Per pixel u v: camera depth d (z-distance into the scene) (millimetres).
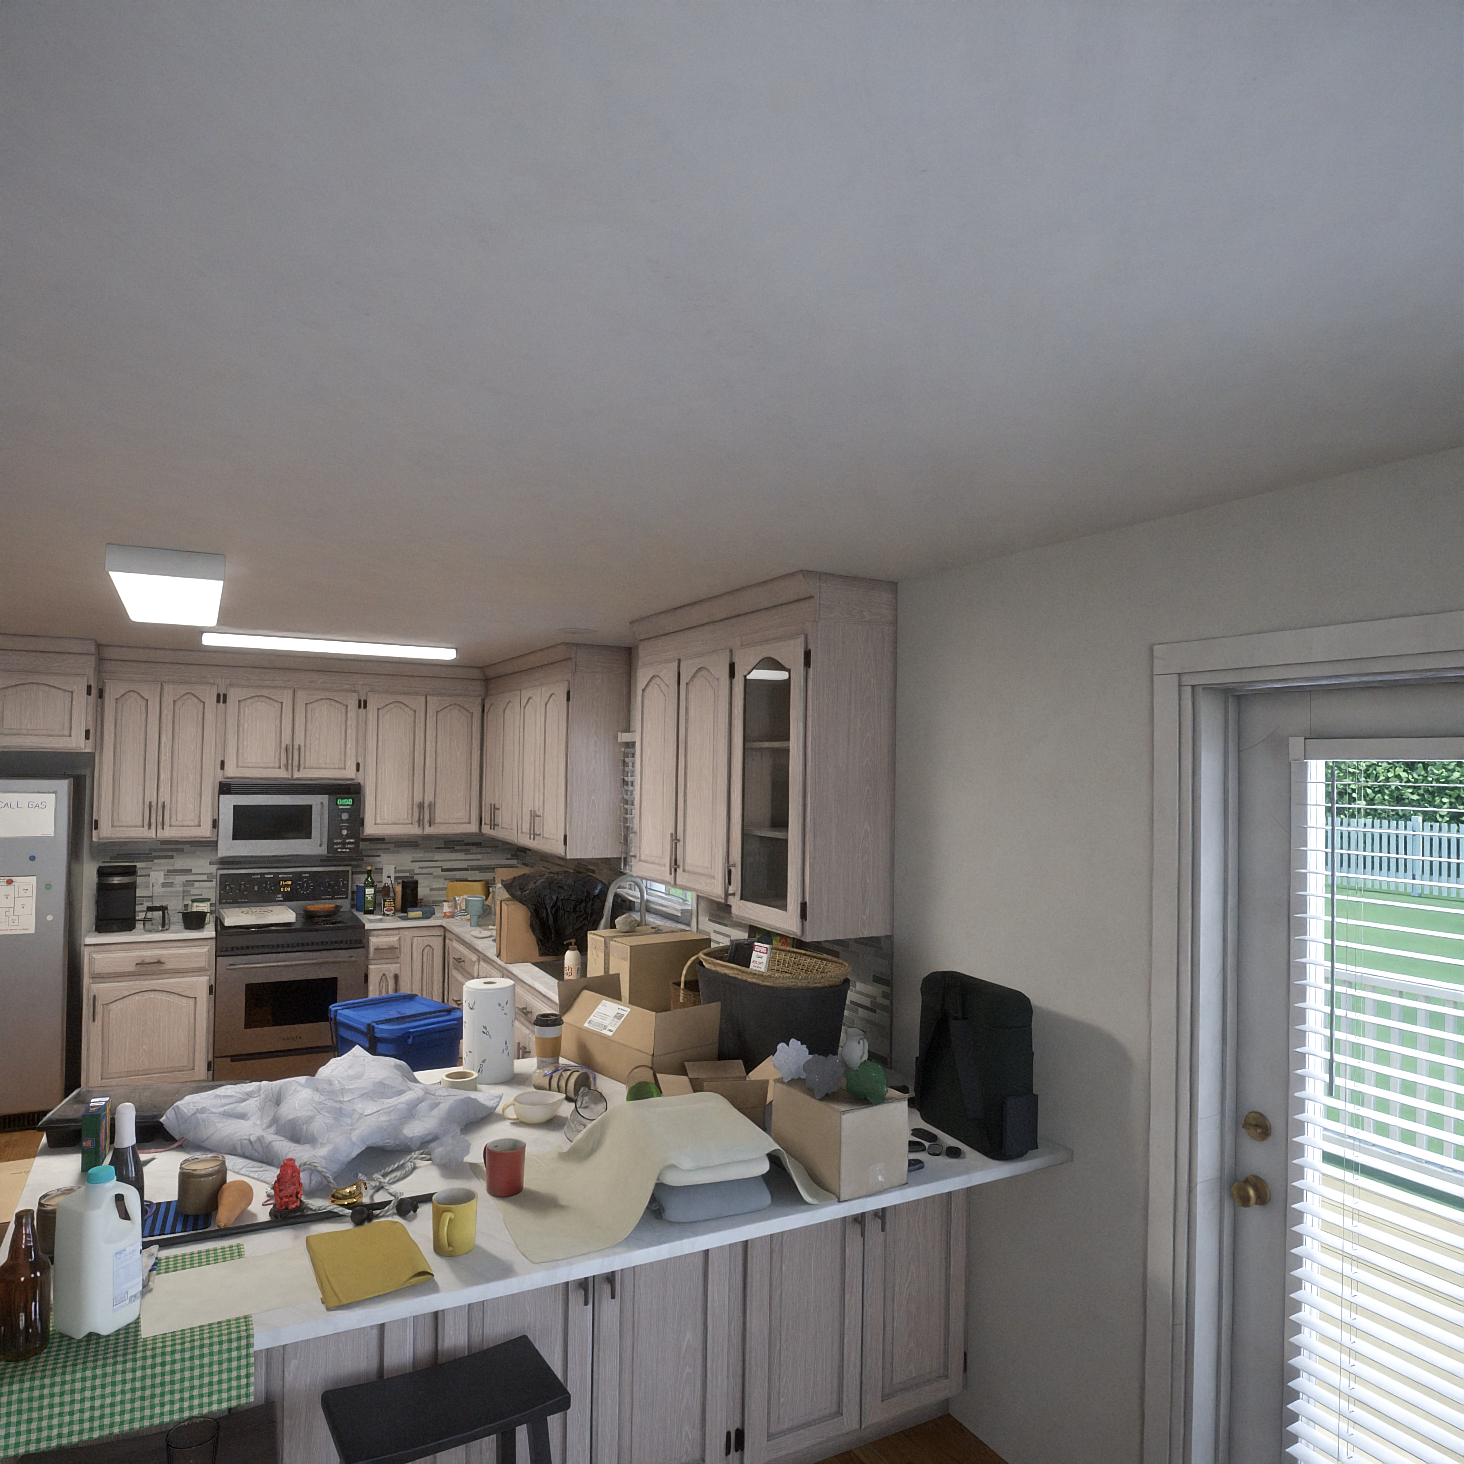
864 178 994
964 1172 2338
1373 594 1885
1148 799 2326
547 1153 2403
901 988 3111
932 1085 2614
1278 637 2035
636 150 954
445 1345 2100
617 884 4541
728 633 3515
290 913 5616
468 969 5336
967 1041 2473
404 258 1169
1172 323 1303
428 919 5918
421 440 1845
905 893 3108
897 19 777
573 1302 2234
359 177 1003
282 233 1113
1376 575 1881
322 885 6094
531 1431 1903
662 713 3929
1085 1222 2445
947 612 2974
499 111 898
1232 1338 2210
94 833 5357
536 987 4281
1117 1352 2344
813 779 3023
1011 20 774
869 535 2553
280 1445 1949
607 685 5045
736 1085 2543
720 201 1041
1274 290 1204
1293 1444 2065
